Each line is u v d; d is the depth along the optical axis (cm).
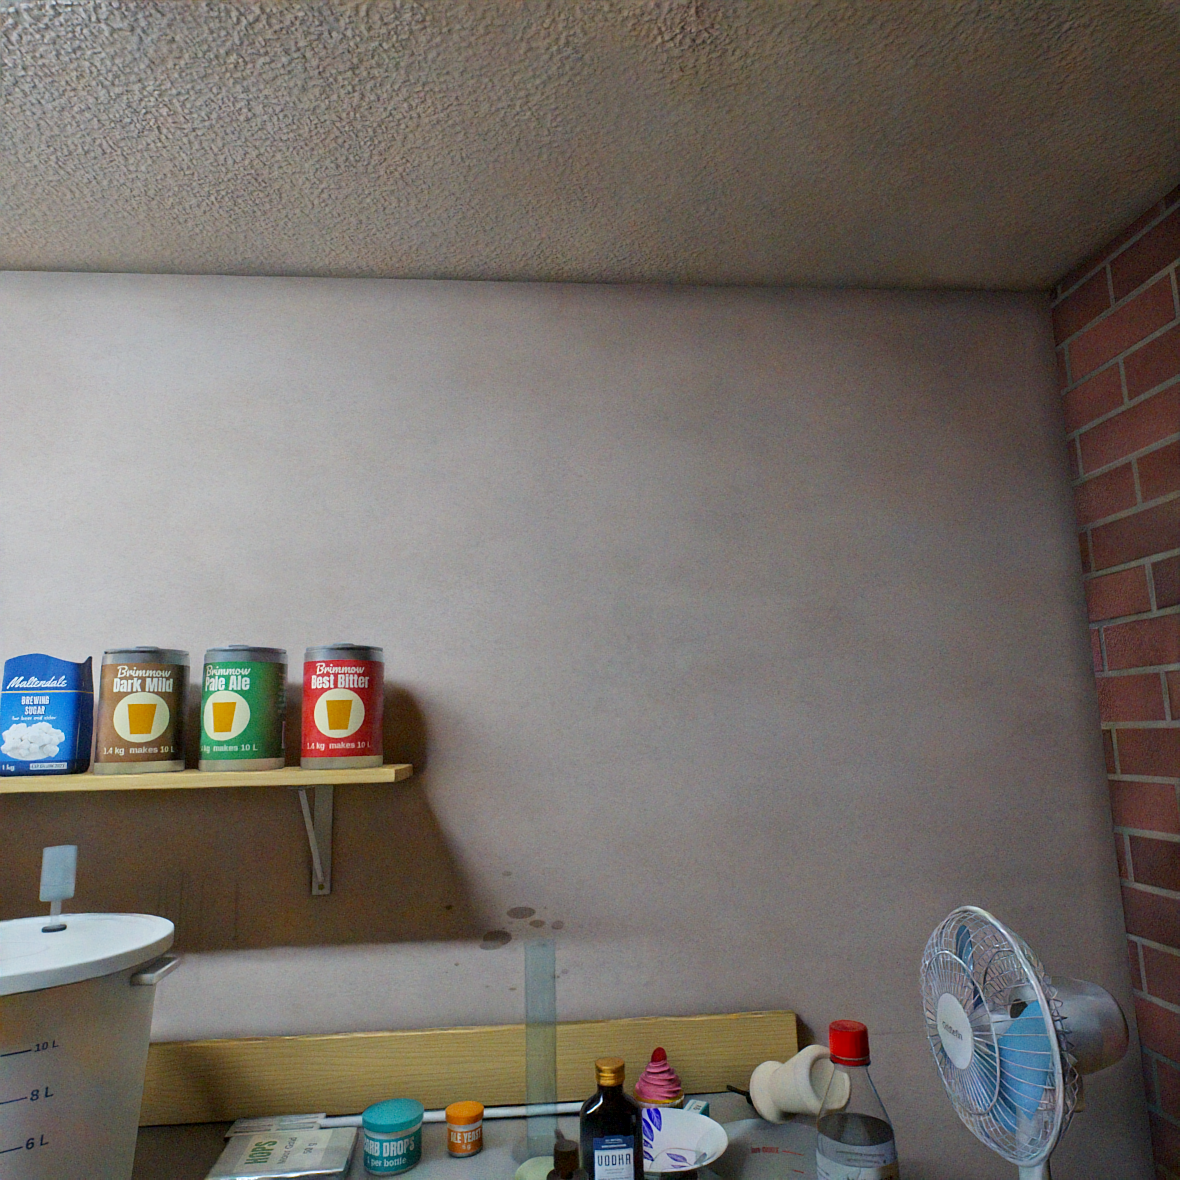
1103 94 96.2
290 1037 111.2
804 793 123.2
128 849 114.7
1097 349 128.6
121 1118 84.8
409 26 84.8
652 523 128.2
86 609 119.4
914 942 121.0
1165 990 116.2
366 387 128.1
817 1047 99.5
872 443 133.2
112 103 94.0
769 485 130.7
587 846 119.5
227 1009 112.4
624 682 123.8
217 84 91.7
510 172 107.1
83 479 122.4
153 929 94.0
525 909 117.4
